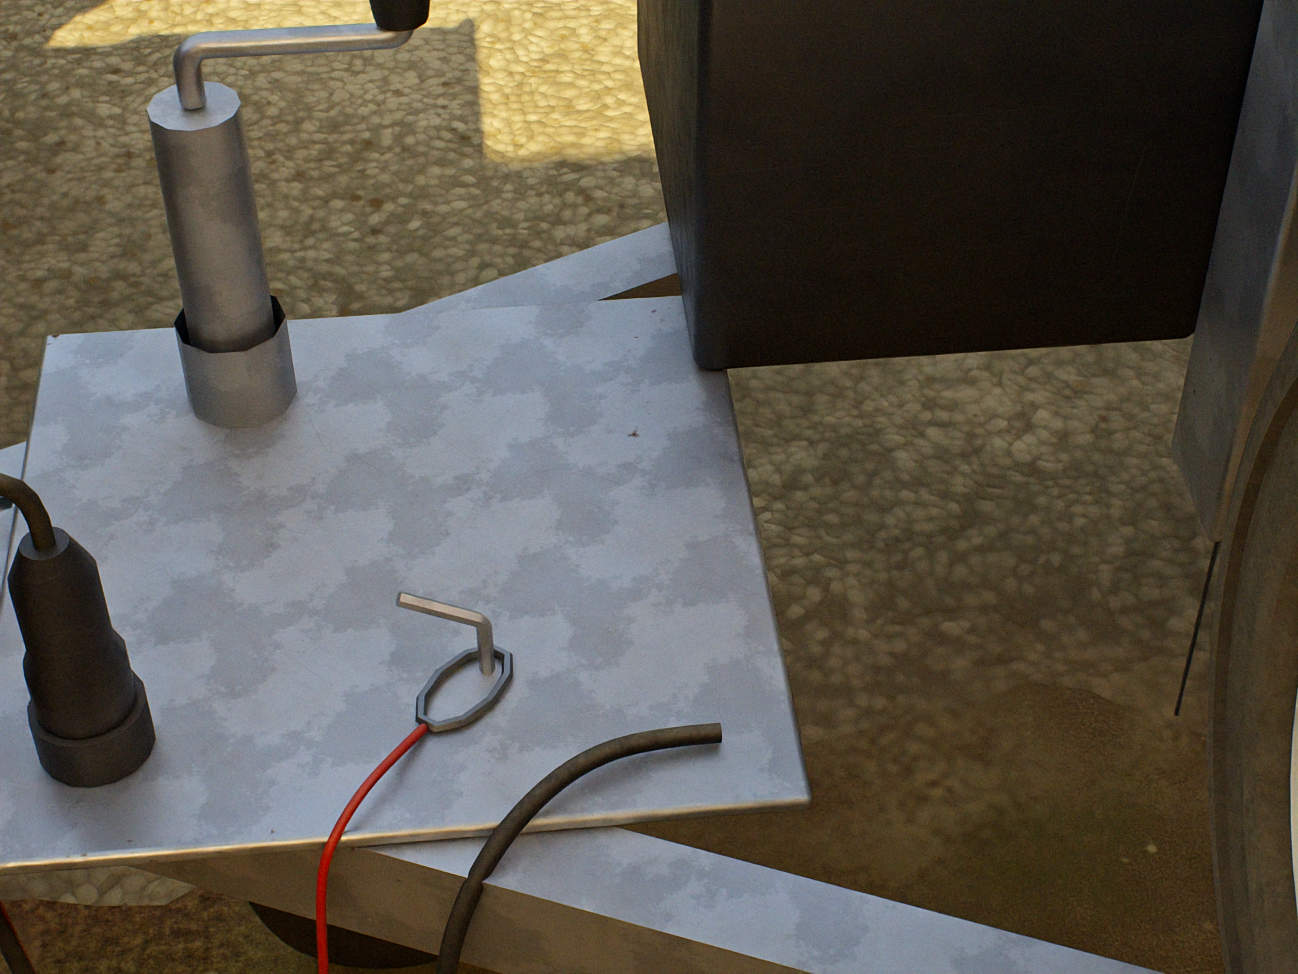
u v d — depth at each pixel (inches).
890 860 66.38
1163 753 69.60
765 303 48.77
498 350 50.65
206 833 40.16
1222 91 46.21
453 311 51.75
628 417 48.88
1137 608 74.43
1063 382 83.59
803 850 66.71
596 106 97.68
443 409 49.09
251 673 43.12
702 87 44.96
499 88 98.78
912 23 44.30
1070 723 70.54
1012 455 80.43
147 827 40.26
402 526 46.25
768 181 46.55
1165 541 76.91
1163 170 47.44
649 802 40.70
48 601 38.07
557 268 53.66
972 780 68.77
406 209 91.77
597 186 93.04
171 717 42.26
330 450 48.05
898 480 79.38
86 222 91.06
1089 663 72.52
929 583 75.33
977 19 44.39
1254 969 33.47
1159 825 67.44
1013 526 77.50
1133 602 74.64
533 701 42.57
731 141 45.76
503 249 89.69
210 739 41.84
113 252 89.50
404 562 45.44
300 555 45.59
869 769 69.10
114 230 90.64
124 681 40.16
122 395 49.44
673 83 50.12
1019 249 48.49
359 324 51.37
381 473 47.49
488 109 97.49
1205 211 48.31
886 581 75.41
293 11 103.80
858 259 48.21
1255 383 43.40
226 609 44.42
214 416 48.47
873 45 44.55
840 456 80.40
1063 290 49.41
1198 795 68.33
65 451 48.02
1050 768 69.14
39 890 65.59
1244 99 42.37
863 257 48.18
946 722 70.57
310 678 43.02
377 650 43.58
